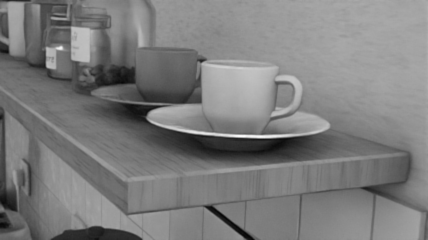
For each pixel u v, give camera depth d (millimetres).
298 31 623
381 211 521
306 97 617
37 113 599
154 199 402
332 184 466
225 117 475
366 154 482
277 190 444
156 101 603
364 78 543
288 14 636
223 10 752
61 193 1426
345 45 562
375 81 531
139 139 503
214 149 479
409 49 496
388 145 521
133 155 450
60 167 1423
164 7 901
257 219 692
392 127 516
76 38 715
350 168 471
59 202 1446
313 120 515
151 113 511
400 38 504
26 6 957
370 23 533
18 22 1063
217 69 470
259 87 471
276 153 474
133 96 647
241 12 716
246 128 480
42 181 1585
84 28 704
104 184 427
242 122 475
